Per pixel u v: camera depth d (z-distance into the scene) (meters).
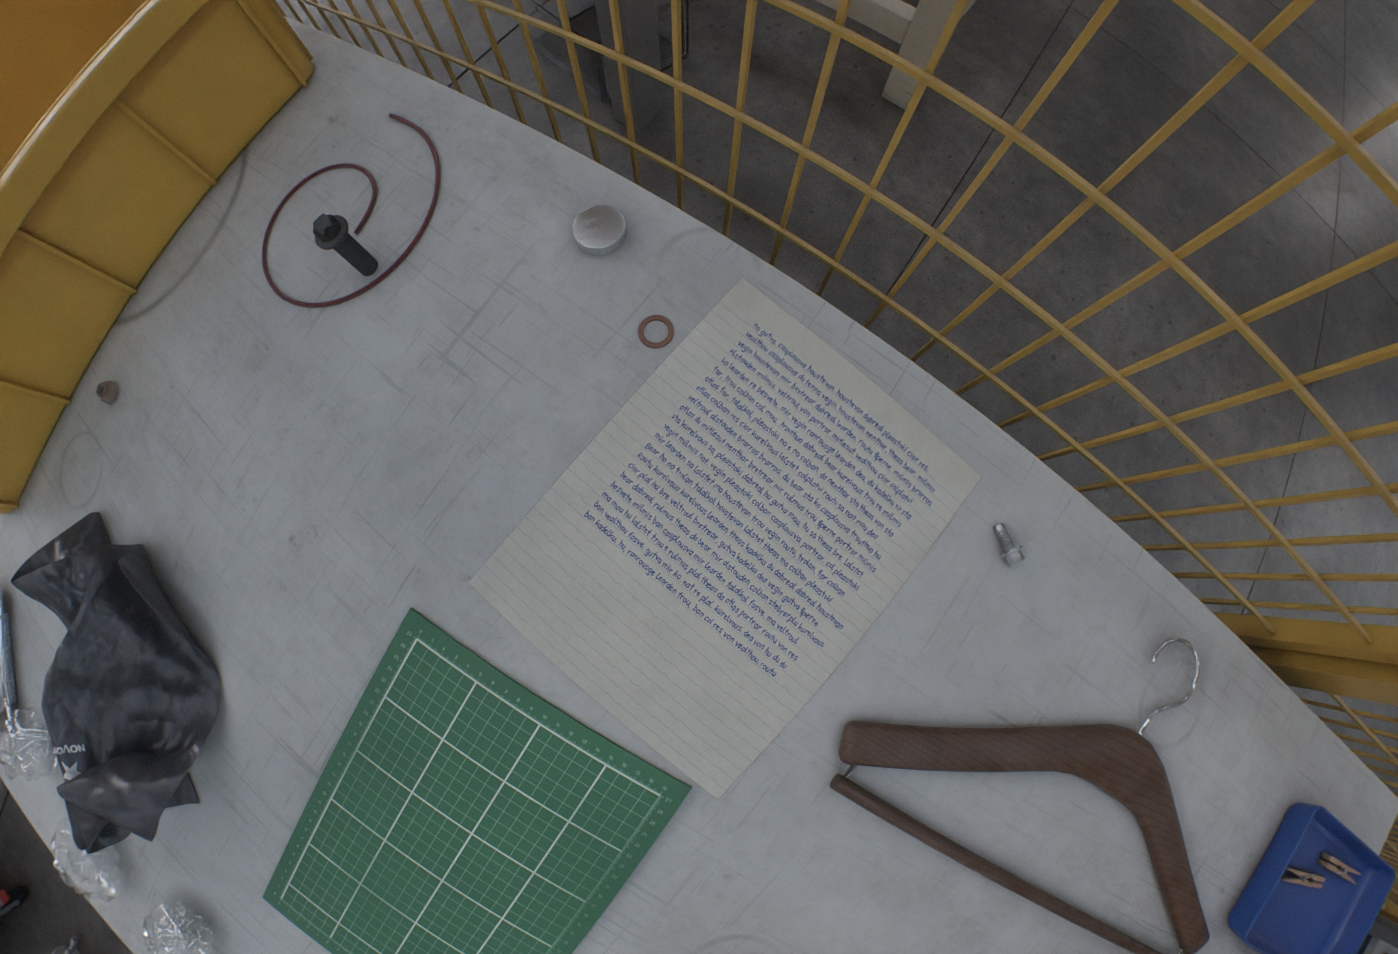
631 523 0.363
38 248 0.290
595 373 0.379
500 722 0.341
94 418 0.381
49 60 0.369
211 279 0.399
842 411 0.373
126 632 0.320
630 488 0.367
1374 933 0.789
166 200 0.377
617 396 0.377
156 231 0.385
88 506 0.369
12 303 0.290
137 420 0.380
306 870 0.321
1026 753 0.322
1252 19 1.434
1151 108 1.321
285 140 0.420
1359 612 0.264
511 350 0.383
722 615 0.354
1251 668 0.337
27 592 0.299
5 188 0.237
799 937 0.317
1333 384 1.175
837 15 0.224
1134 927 0.305
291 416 0.378
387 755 0.337
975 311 1.205
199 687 0.340
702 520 0.363
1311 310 1.214
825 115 1.292
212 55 0.330
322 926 0.313
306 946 0.312
